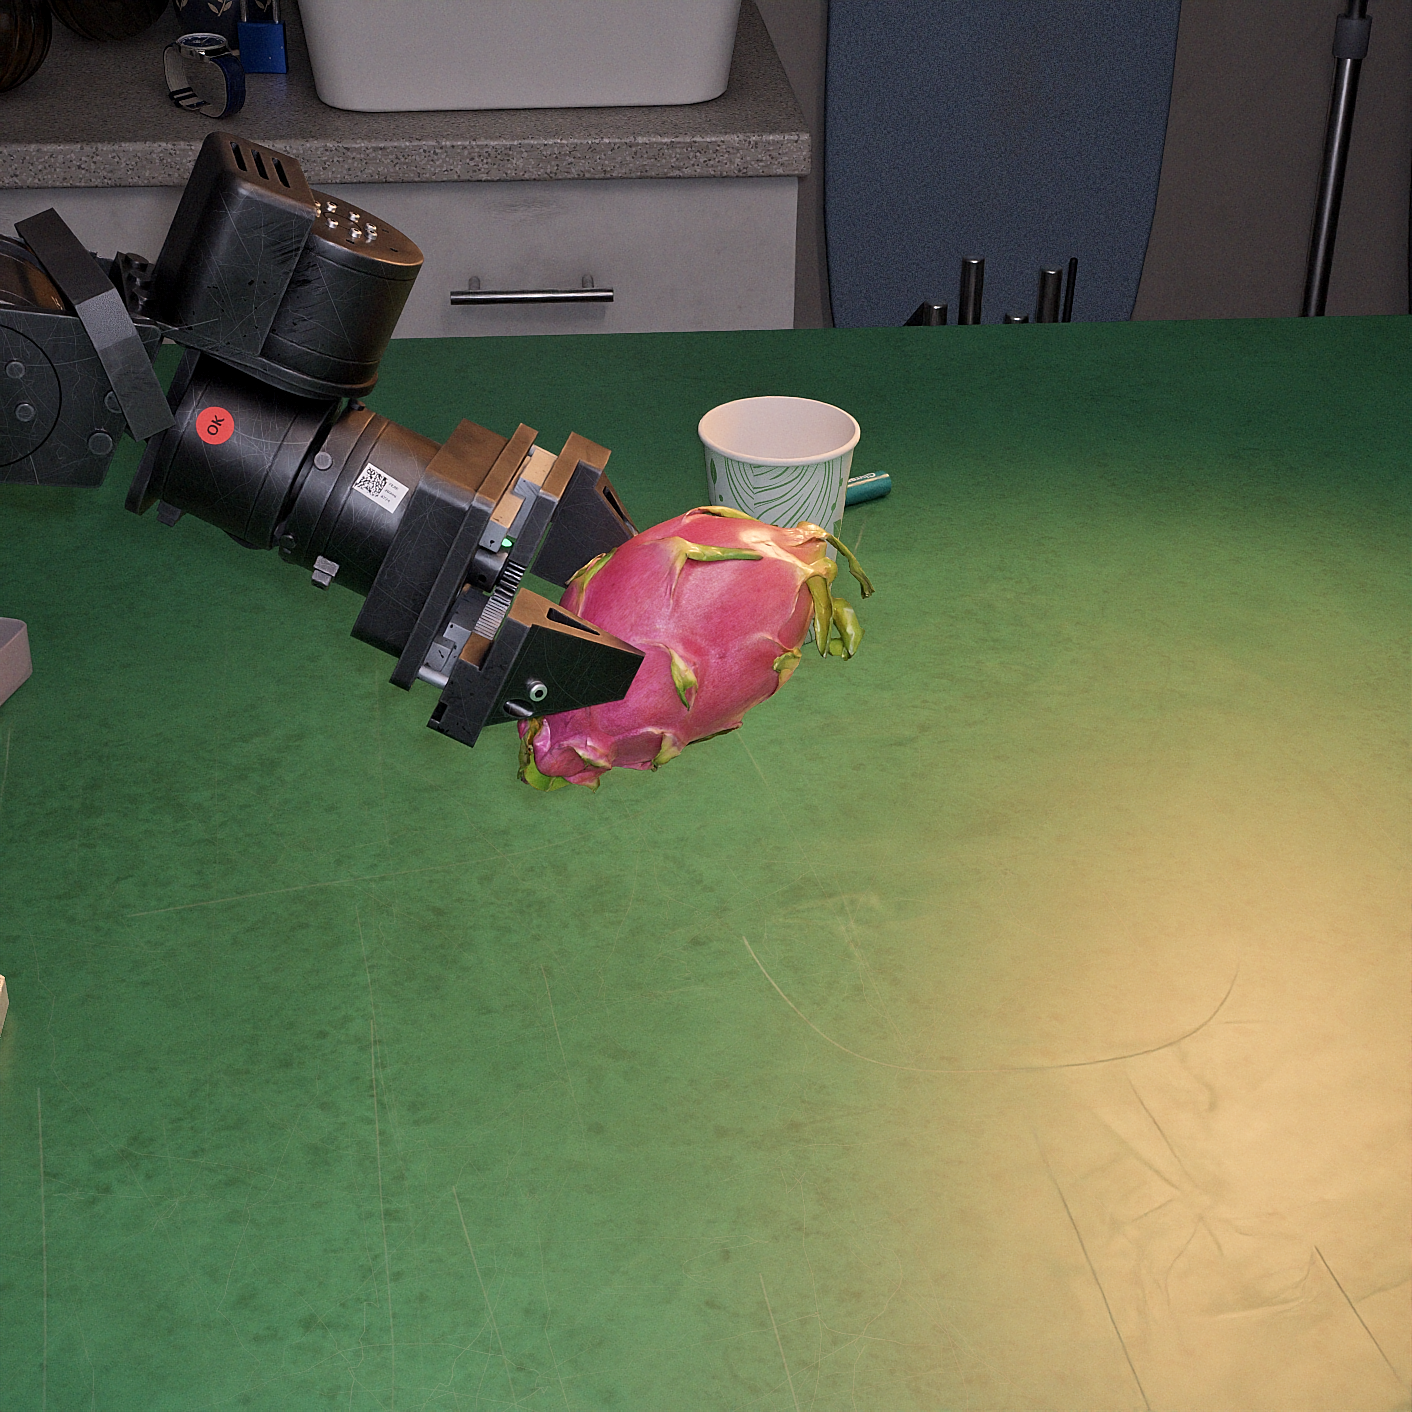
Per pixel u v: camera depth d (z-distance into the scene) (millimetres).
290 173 760
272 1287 821
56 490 1368
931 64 2508
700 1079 920
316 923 1006
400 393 1496
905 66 2506
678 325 2079
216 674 1187
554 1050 935
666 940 999
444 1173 872
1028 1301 820
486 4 1963
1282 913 1021
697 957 988
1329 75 2651
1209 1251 842
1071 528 1342
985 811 1088
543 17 1976
